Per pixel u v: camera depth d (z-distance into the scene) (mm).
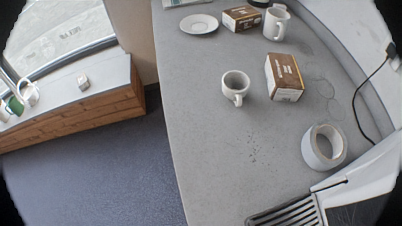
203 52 521
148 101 1566
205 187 341
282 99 421
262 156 365
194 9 658
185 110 427
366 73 397
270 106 423
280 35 475
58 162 1294
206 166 362
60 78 1160
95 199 1151
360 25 354
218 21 605
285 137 382
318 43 548
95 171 1265
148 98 1582
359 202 71
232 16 530
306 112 410
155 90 1621
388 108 325
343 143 316
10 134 1046
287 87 384
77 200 1135
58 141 1400
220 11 644
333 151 351
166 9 673
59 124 1202
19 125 999
